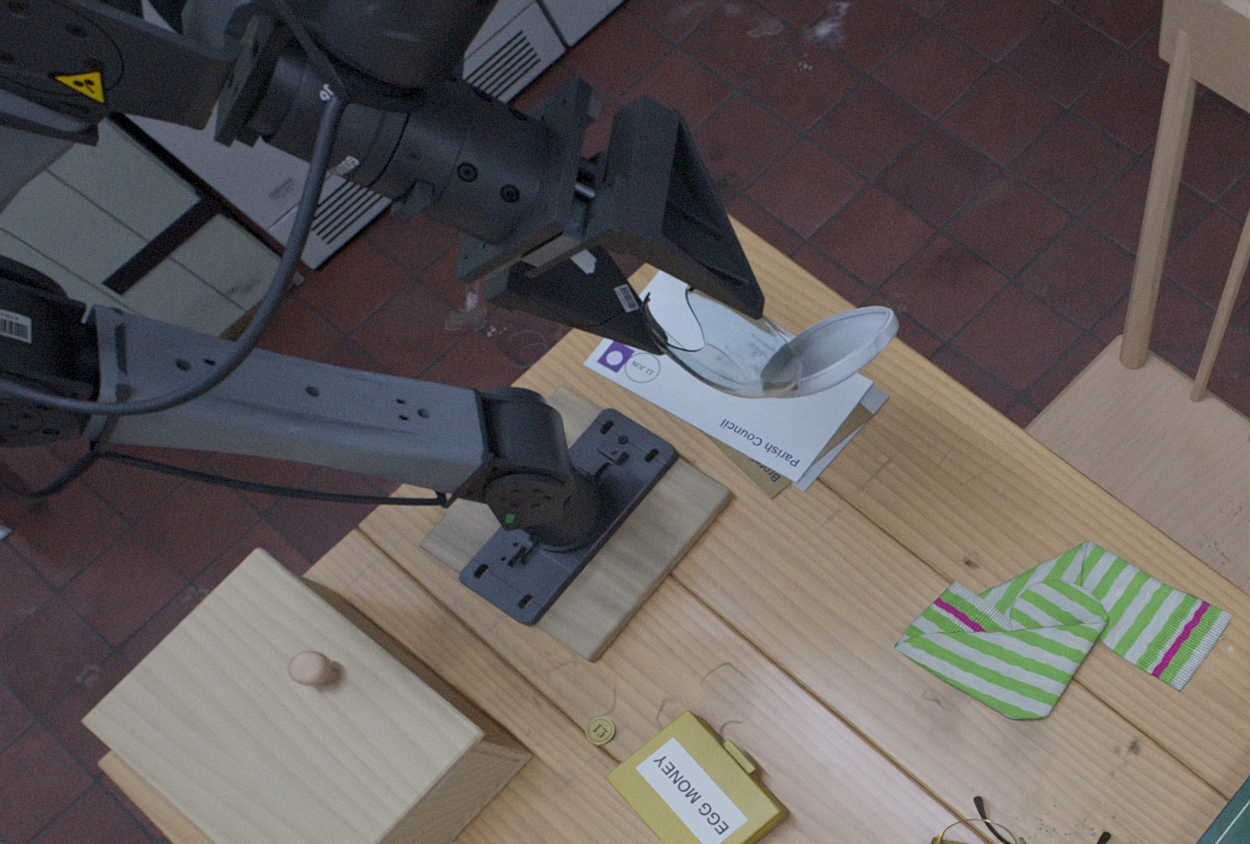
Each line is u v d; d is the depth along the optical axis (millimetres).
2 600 1702
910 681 802
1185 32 782
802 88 1818
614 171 462
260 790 730
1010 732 788
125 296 1580
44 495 492
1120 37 1796
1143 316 1078
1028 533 822
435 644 835
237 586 767
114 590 1692
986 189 1749
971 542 824
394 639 839
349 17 371
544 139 462
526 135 455
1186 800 767
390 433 633
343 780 728
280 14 368
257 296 1732
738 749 772
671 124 466
